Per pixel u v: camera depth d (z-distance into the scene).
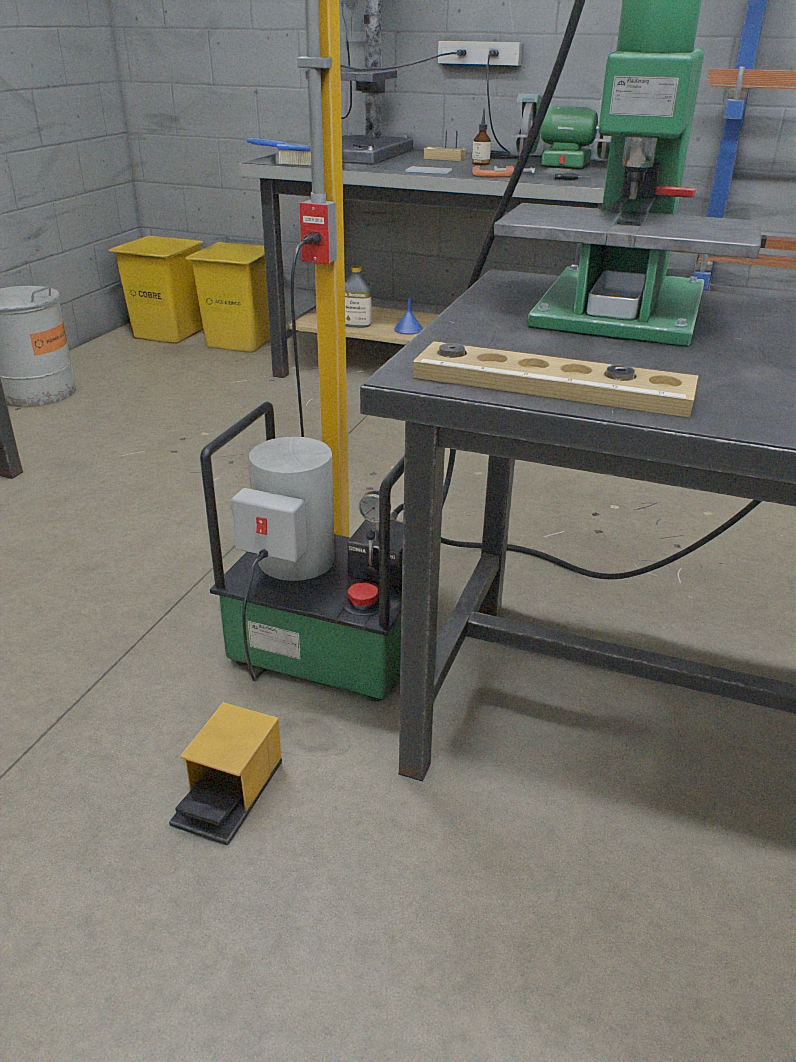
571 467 1.196
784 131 2.880
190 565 2.233
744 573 2.227
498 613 2.066
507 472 1.847
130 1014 1.228
